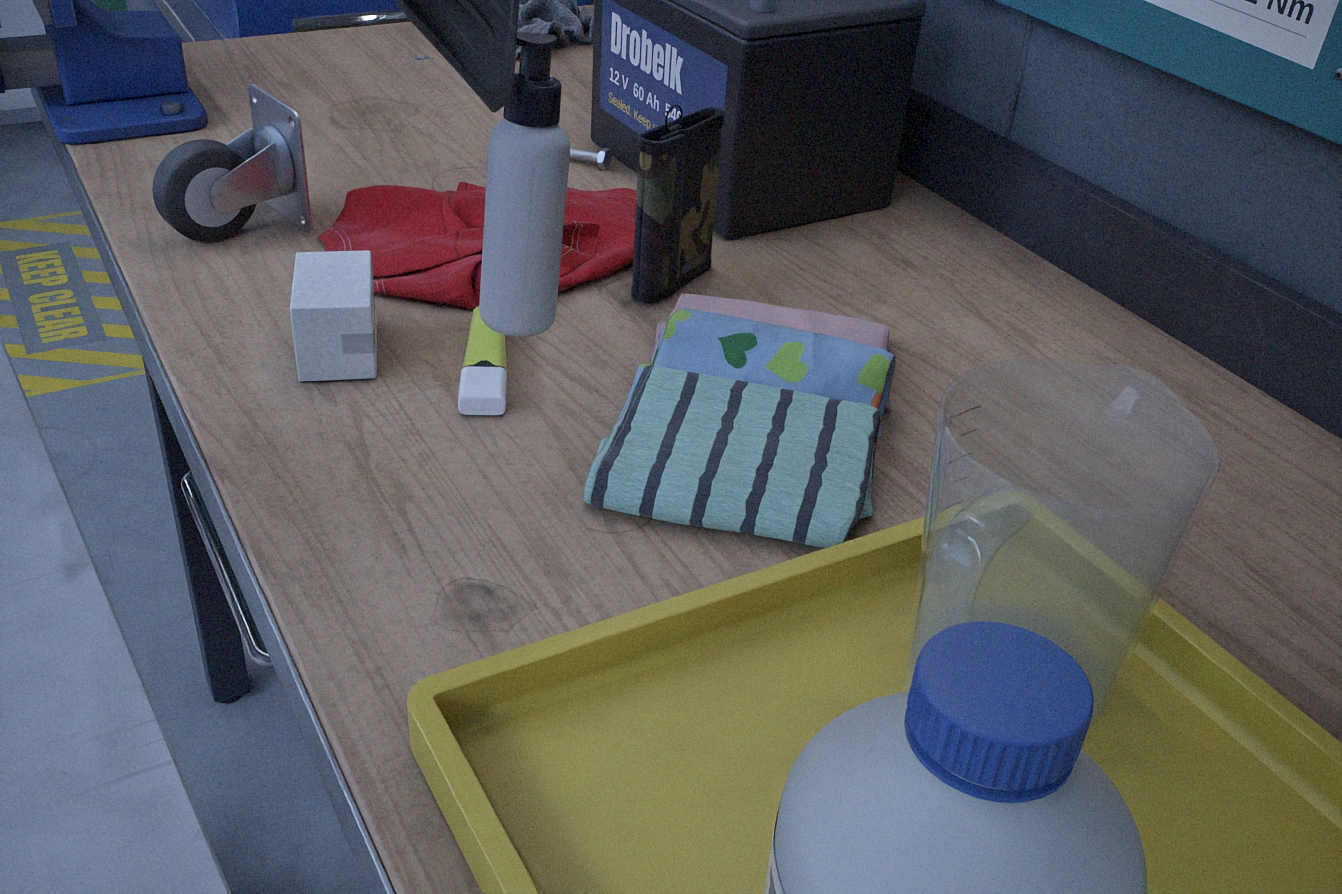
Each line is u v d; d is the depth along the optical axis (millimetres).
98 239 1036
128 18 1206
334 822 1658
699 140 928
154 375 893
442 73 1352
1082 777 377
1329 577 742
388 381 854
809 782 388
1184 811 580
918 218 1121
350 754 591
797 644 655
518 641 659
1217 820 577
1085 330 970
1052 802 359
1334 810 583
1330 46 799
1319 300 880
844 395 824
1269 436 863
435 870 542
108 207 1043
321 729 605
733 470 746
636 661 633
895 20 1033
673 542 732
